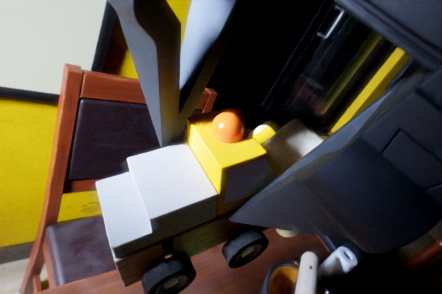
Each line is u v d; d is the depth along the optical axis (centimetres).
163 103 10.5
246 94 392.9
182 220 11.0
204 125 11.8
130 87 69.3
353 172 5.3
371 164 5.3
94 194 105.1
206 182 11.4
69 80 60.5
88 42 67.7
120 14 8.7
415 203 5.1
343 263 58.6
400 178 5.2
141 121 76.1
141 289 42.7
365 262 139.6
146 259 11.4
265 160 11.1
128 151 79.1
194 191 11.0
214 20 10.3
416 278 219.2
